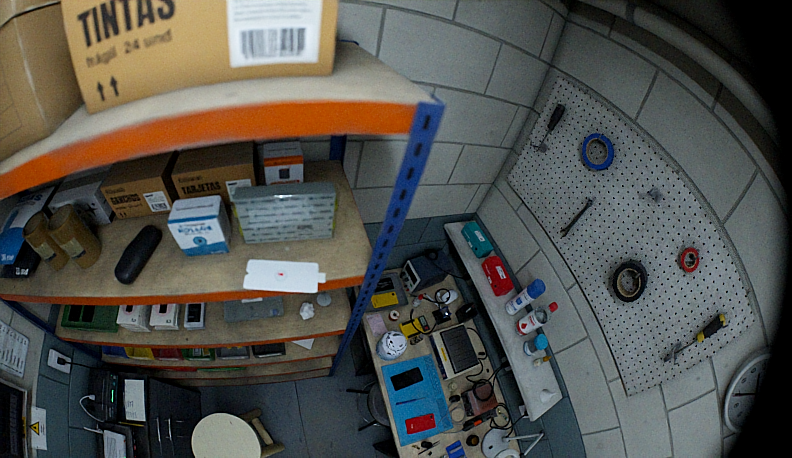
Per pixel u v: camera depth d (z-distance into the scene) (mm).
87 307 650
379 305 1264
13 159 147
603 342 492
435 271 1257
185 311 727
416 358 1098
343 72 301
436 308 1288
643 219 368
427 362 1086
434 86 650
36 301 346
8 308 330
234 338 724
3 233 277
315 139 719
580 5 362
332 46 252
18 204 351
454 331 1121
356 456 1291
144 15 156
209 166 522
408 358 1100
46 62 132
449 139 811
